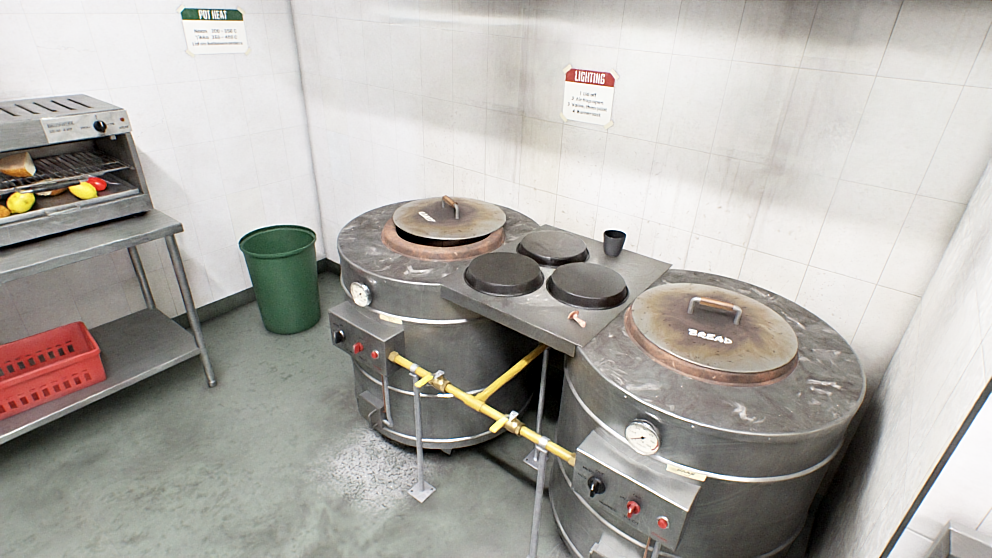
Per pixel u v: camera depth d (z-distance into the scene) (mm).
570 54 2003
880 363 1746
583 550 1683
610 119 2002
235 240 3046
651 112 1899
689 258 2016
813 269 1764
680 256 2035
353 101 2850
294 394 2552
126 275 2642
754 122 1709
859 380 1404
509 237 2113
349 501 2041
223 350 2827
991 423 759
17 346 2185
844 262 1700
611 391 1361
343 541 1894
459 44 2295
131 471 2117
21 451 2180
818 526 1860
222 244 2991
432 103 2514
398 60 2544
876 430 1477
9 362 2183
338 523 1956
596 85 1981
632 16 1816
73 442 2233
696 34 1717
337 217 3349
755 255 1862
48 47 2138
